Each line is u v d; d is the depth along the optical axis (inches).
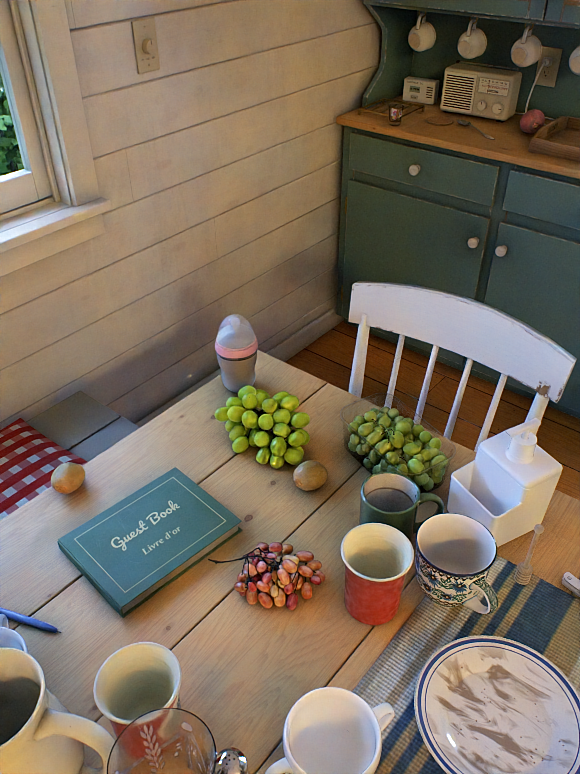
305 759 28.92
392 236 95.22
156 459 44.43
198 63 70.19
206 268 83.33
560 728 29.95
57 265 66.27
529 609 35.23
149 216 73.01
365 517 37.08
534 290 85.33
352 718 29.54
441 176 85.97
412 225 92.24
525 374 45.82
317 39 83.05
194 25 67.96
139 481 42.85
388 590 32.70
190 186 75.99
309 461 41.90
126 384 80.24
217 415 44.88
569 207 77.59
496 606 32.59
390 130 86.83
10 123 121.75
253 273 91.05
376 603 33.27
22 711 28.85
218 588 36.46
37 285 65.37
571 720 30.05
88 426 65.85
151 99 67.37
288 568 35.17
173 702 27.86
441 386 99.78
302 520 40.23
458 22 91.32
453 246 89.74
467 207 86.57
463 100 89.28
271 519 40.30
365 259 100.30
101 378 76.71
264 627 34.56
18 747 23.25
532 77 88.69
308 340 107.94
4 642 32.18
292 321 103.19
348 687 32.02
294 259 97.28
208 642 33.91
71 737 23.78
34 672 25.38
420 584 34.85
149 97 67.10
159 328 80.93
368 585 32.42
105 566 36.58
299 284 100.78
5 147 123.13
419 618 34.84
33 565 37.72
